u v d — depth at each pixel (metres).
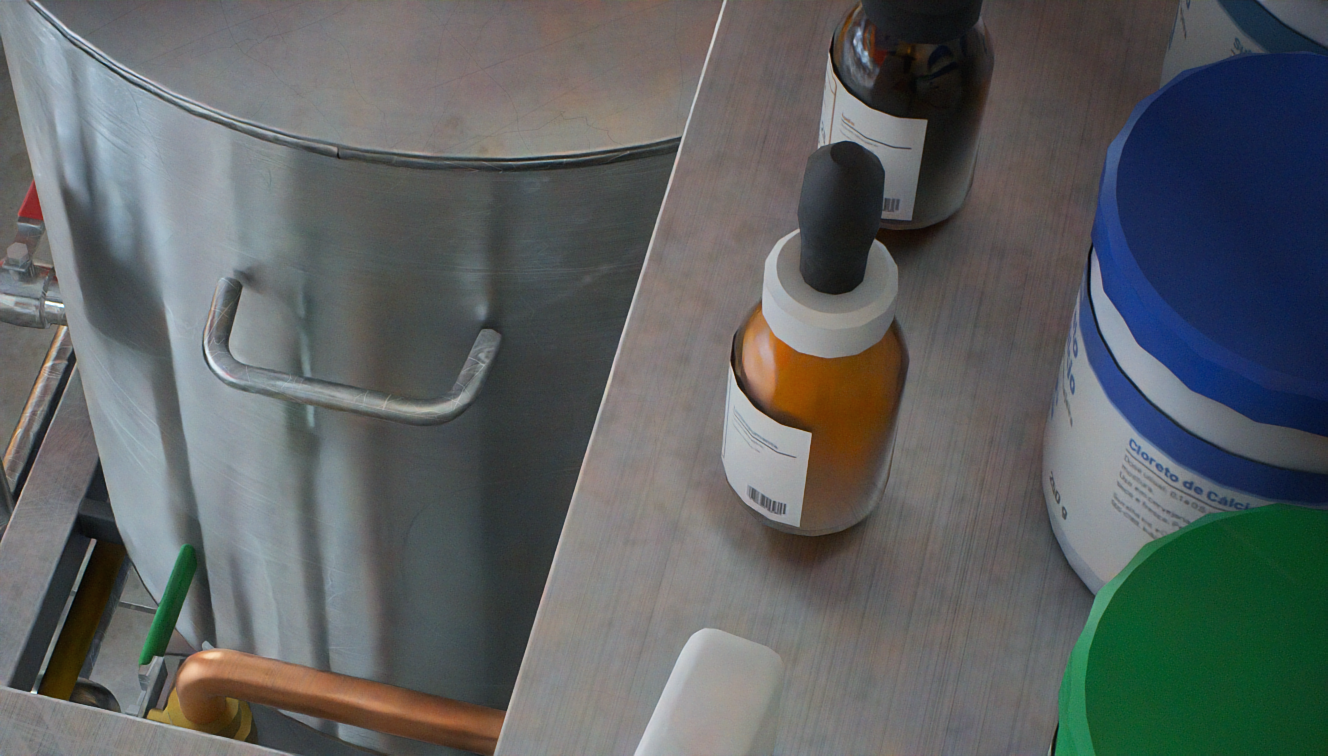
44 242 2.399
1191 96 0.496
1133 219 0.483
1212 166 0.489
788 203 0.604
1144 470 0.509
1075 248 0.597
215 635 1.602
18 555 1.709
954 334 0.587
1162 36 0.626
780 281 0.510
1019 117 0.615
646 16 1.161
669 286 0.594
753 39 0.627
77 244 1.367
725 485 0.570
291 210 1.199
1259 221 0.483
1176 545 0.451
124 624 2.217
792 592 0.558
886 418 0.539
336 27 1.162
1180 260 0.479
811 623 0.554
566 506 1.373
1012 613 0.555
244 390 1.233
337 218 1.194
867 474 0.550
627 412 0.579
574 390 1.289
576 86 1.146
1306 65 0.500
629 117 1.140
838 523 0.560
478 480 1.351
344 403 1.223
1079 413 0.522
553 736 0.544
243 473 1.411
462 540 1.399
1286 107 0.495
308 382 1.226
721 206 0.604
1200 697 0.438
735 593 0.558
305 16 1.165
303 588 1.482
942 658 0.550
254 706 1.765
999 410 0.578
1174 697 0.438
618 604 0.557
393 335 1.258
